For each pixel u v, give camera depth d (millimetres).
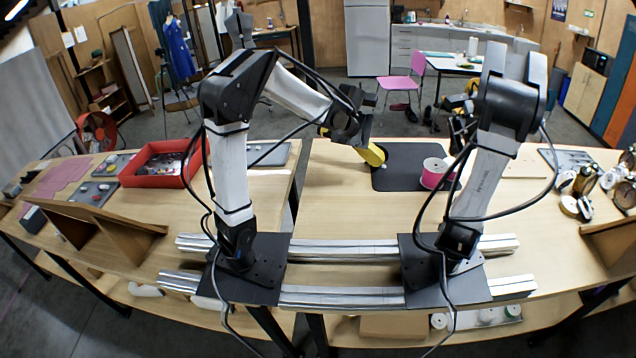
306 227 701
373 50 3787
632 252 414
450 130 645
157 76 4703
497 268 520
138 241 636
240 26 2743
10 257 1663
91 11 3032
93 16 3110
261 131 2974
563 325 747
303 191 814
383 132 2696
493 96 258
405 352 1085
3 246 1793
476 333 909
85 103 3364
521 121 248
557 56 3182
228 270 555
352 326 1045
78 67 3078
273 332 796
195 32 4460
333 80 4149
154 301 1185
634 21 1207
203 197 839
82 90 3256
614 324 788
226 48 4706
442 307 441
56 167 1222
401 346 940
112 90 3683
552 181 304
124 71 3835
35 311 1231
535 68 238
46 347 1026
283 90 427
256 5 4045
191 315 1127
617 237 393
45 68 1614
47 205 491
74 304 1335
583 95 2419
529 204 322
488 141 296
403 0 3746
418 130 2676
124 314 1300
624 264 401
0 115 1214
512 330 869
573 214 570
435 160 755
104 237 724
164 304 1173
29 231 746
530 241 555
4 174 1298
